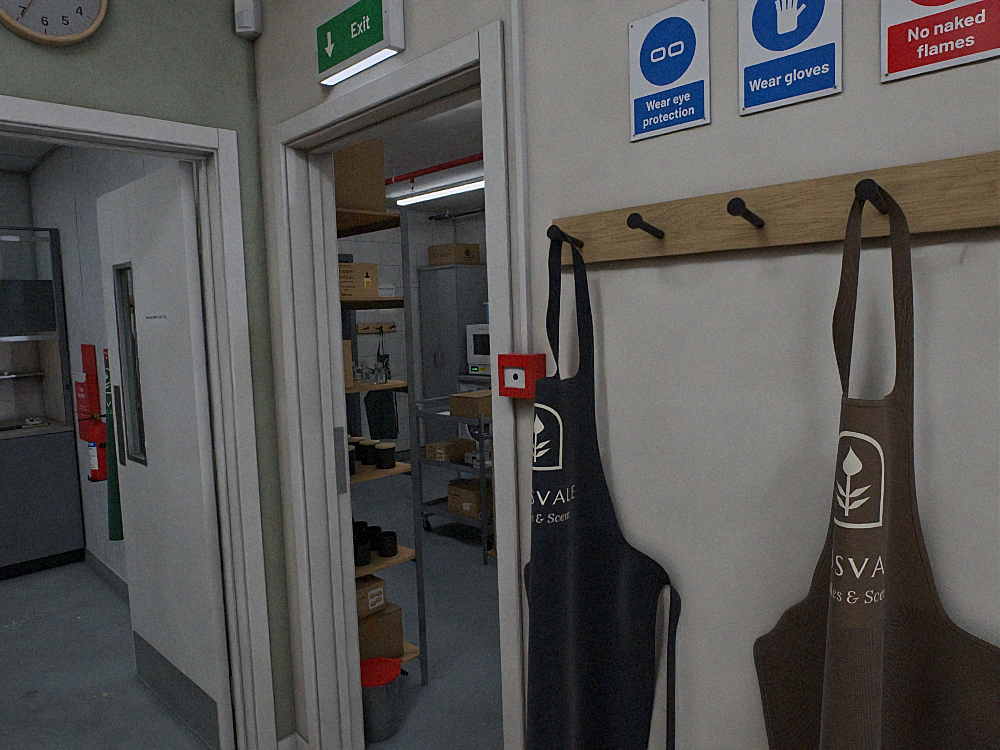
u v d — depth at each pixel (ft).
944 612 2.901
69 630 11.145
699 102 3.568
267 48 6.881
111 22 6.143
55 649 10.497
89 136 6.090
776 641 3.476
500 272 4.682
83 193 12.204
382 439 22.652
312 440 7.083
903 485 2.883
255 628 7.283
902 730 3.086
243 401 7.102
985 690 2.776
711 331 3.650
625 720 4.277
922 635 2.983
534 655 3.942
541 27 4.309
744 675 3.675
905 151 2.922
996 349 2.748
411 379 8.851
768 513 3.504
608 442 4.206
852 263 2.899
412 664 9.757
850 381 3.164
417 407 15.539
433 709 8.623
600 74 4.019
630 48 3.838
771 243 3.314
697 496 3.793
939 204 2.796
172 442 7.880
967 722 2.817
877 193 2.795
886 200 2.788
